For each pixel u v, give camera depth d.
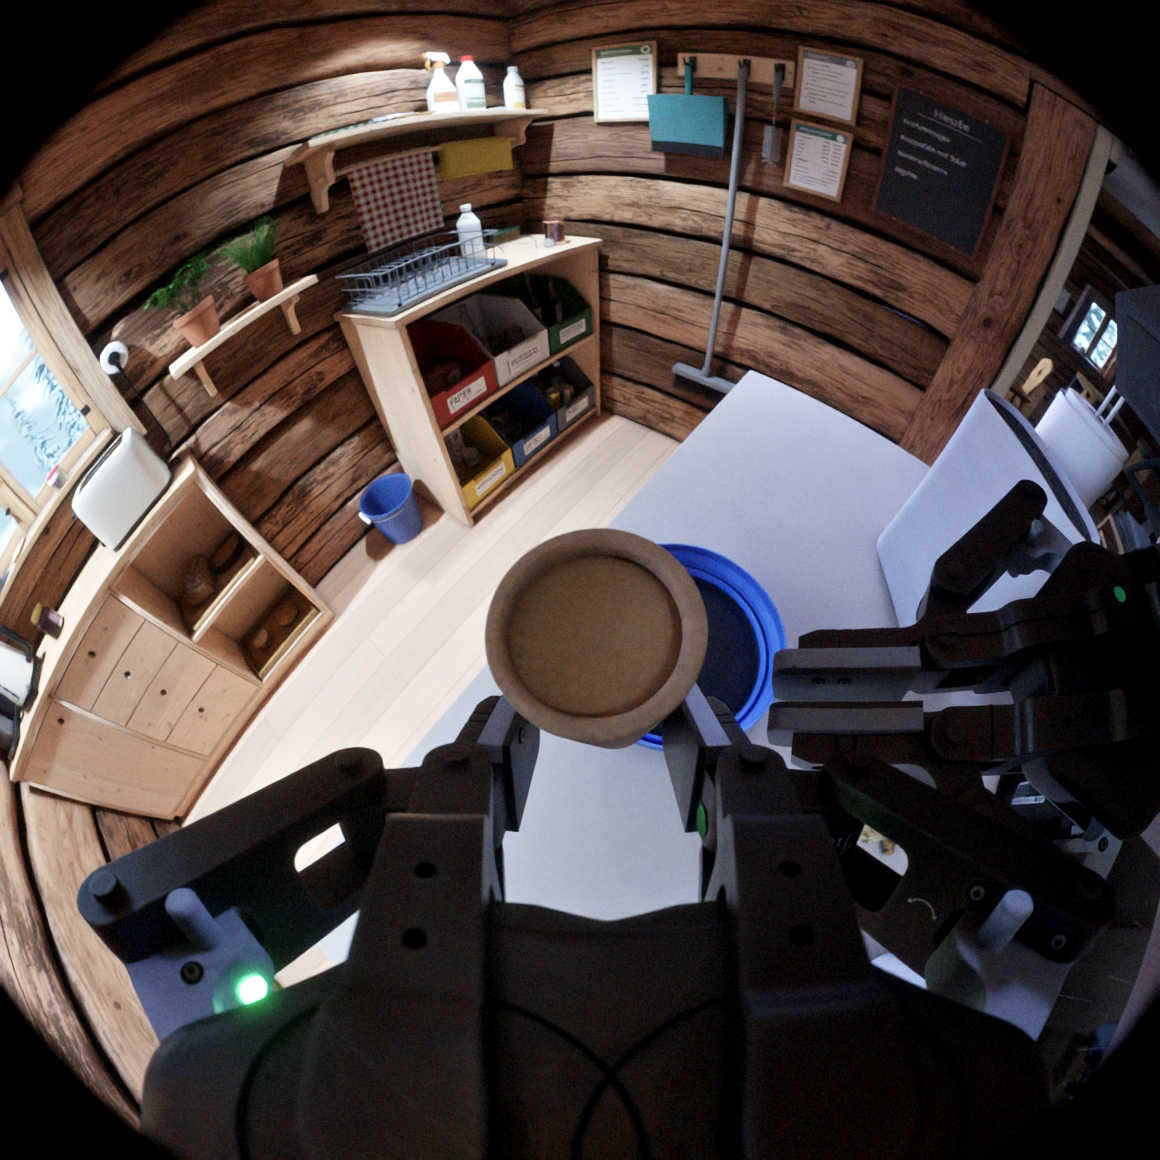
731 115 0.562
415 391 1.025
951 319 0.658
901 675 0.072
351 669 1.292
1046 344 1.645
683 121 0.600
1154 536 0.696
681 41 0.359
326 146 0.427
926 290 0.652
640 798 0.281
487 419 1.497
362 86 0.381
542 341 1.315
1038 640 0.050
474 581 1.459
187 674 0.845
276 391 0.937
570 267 1.293
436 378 1.178
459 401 1.181
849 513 0.414
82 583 0.508
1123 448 0.120
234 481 0.961
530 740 0.093
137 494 0.546
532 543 1.535
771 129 0.530
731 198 0.767
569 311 1.475
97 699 0.536
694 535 0.400
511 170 1.004
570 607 0.068
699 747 0.069
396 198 0.732
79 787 0.454
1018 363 0.563
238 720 1.127
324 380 1.057
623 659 0.064
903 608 0.331
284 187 0.503
